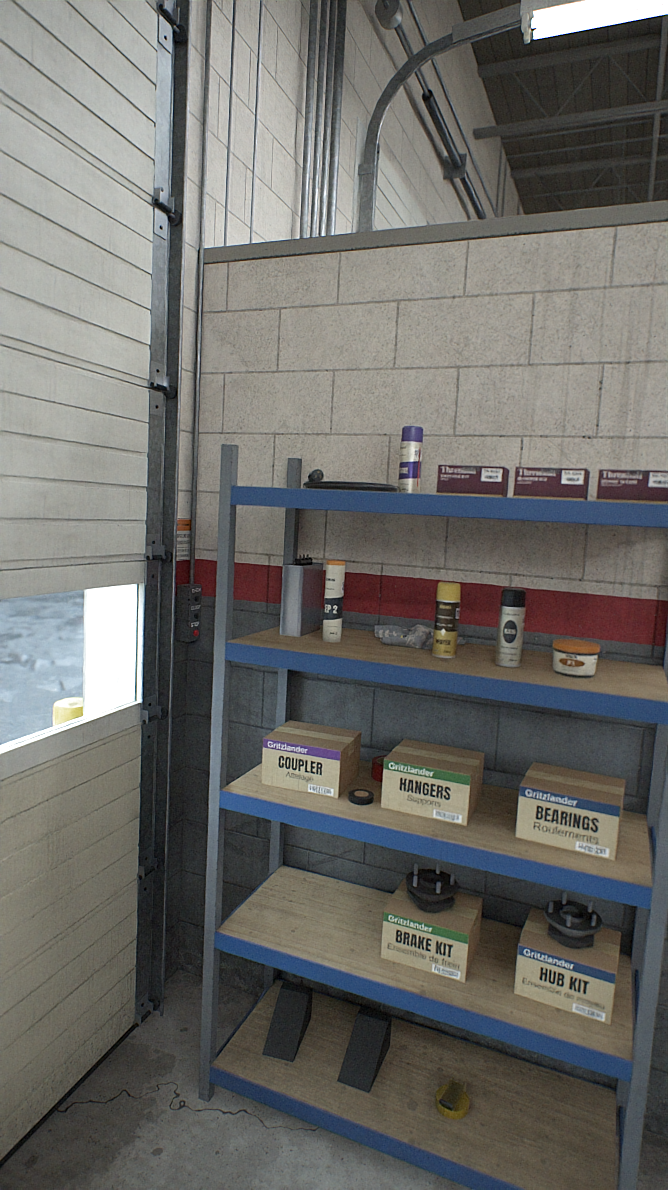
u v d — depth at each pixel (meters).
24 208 1.659
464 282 2.093
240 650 1.944
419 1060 2.176
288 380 2.333
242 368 2.393
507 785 2.175
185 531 2.493
